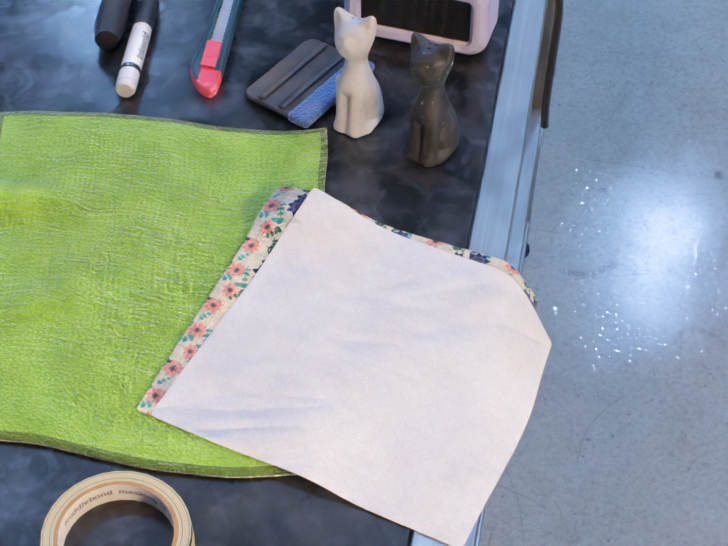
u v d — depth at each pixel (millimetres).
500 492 1851
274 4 1255
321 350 961
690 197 2249
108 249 1034
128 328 979
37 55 1206
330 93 1150
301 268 1013
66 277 1010
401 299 1000
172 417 921
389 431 918
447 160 1107
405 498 881
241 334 972
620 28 2569
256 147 1111
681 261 2148
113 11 1204
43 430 914
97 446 906
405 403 934
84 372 950
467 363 957
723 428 1922
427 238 1044
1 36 1226
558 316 2070
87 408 929
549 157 2316
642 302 2089
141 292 1002
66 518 857
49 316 985
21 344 969
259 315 983
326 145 1112
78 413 925
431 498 881
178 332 977
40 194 1061
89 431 914
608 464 1882
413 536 864
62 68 1192
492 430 923
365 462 900
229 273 1014
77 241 1040
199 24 1234
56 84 1177
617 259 2152
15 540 860
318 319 981
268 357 956
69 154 1108
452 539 860
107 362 957
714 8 2617
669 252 2162
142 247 1035
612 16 2595
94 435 912
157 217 1057
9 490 887
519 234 1745
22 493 885
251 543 860
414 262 1026
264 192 1076
